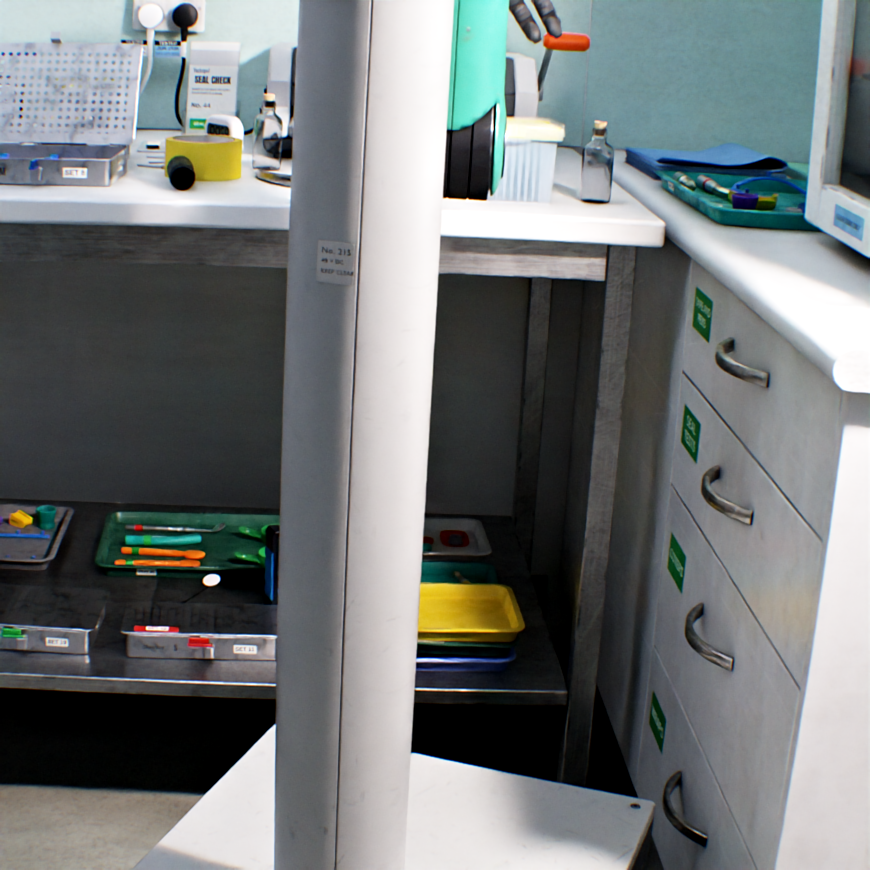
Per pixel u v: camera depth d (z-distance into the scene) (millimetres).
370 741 1320
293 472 1269
